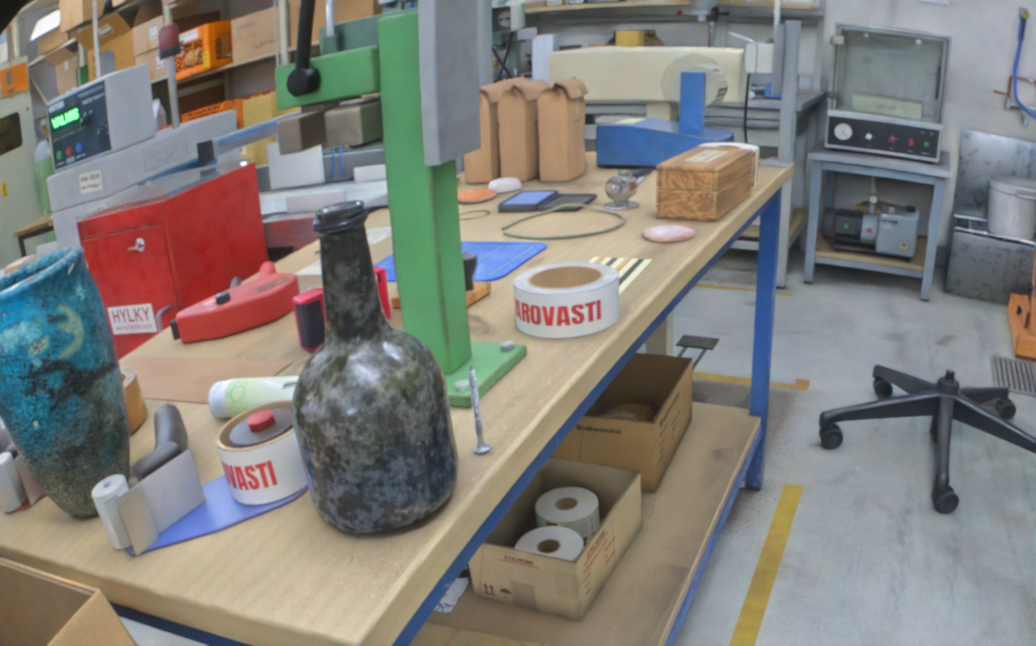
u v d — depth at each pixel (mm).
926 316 3280
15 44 2937
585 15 3340
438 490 546
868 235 3328
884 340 3033
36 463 484
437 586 598
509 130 1379
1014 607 1864
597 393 862
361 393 473
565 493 1594
